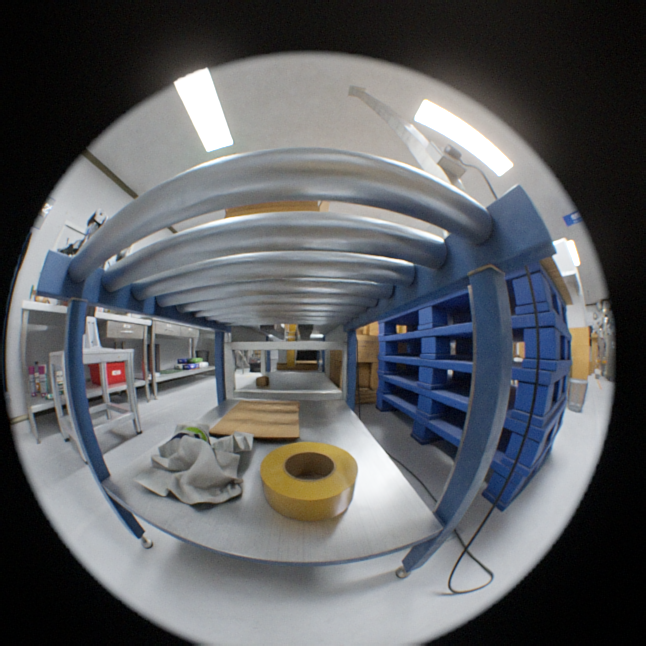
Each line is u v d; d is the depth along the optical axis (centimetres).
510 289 28.2
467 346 67.0
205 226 14.6
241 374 321.5
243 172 6.9
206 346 291.0
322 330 138.1
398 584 11.0
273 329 88.4
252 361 438.5
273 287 32.4
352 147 80.1
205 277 23.8
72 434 19.9
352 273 24.8
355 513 17.8
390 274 24.4
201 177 6.5
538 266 12.1
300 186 8.5
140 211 6.6
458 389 64.3
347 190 8.6
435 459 55.2
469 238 9.9
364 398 140.2
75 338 10.2
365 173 7.2
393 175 6.9
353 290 33.1
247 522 15.7
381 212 177.3
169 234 170.2
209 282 25.0
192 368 209.8
